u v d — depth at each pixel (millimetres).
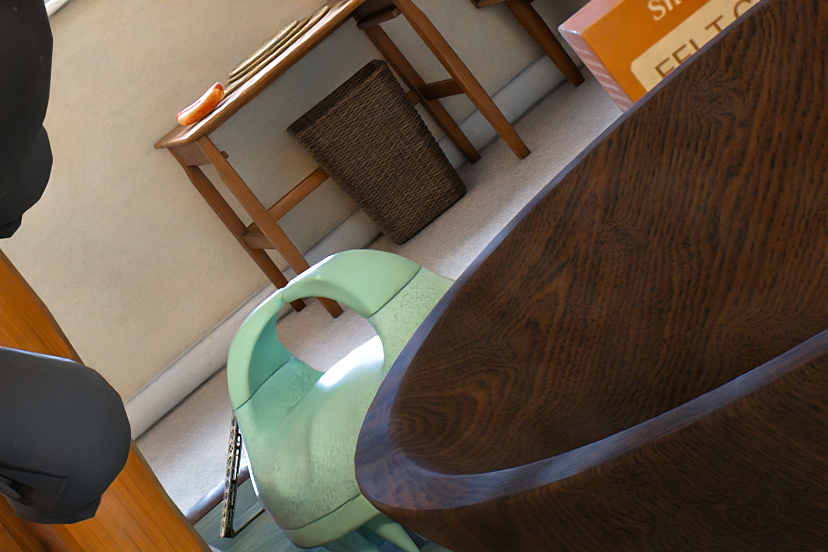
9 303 543
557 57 5314
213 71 5416
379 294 624
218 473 4458
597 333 517
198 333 5381
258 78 4939
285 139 5429
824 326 503
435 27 5017
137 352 5362
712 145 548
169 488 4650
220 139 5410
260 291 5396
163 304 5375
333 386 634
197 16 5418
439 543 415
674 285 526
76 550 547
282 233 4941
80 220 5362
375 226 5429
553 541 379
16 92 120
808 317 508
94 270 5360
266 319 648
